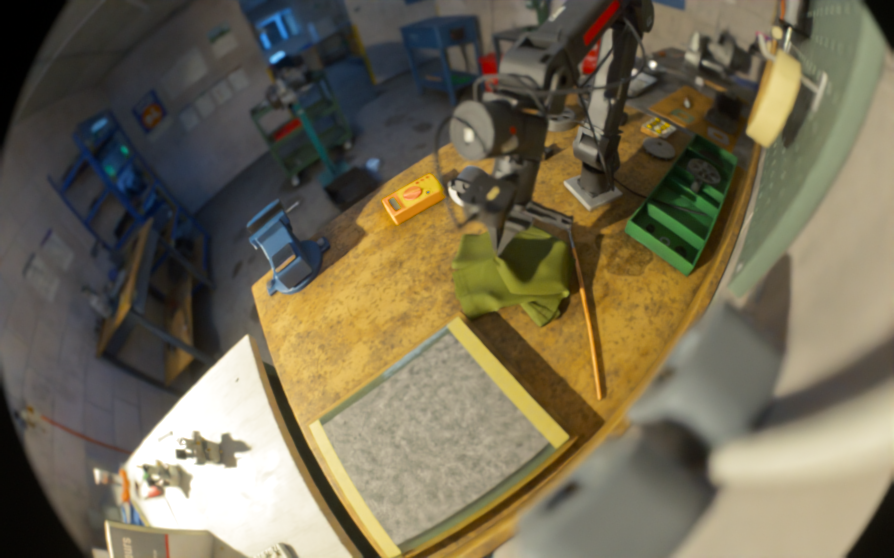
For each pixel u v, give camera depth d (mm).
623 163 619
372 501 304
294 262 524
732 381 84
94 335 652
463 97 2916
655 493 70
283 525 309
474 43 2458
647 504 69
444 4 2474
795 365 68
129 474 312
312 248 603
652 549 57
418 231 596
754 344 89
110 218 1171
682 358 139
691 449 93
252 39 2229
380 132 2764
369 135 2777
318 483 441
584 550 65
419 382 398
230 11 1766
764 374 80
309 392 436
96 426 428
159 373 1189
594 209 553
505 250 475
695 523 57
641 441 86
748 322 95
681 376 96
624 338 404
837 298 53
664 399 97
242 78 2474
